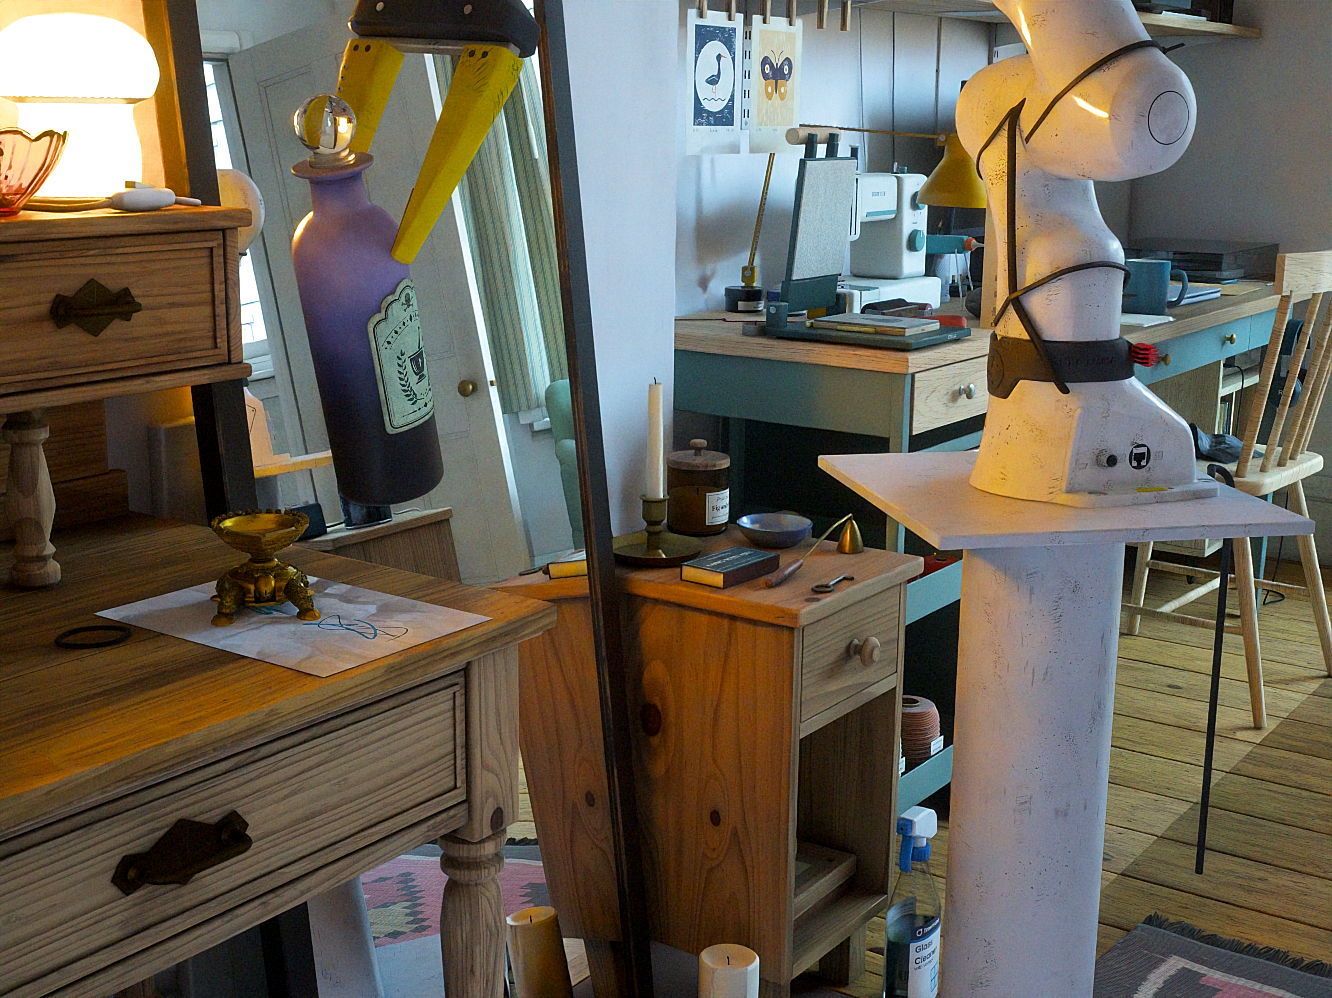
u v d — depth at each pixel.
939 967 2.272
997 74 1.548
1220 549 4.478
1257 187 4.291
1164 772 2.956
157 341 1.345
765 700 1.961
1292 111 4.212
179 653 1.174
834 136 2.494
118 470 1.551
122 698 1.084
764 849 1.998
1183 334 3.077
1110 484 1.544
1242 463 3.151
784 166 3.077
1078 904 1.626
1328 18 4.128
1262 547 3.823
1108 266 1.507
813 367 2.415
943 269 3.649
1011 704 1.580
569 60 2.065
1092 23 1.434
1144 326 2.965
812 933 2.107
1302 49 4.174
